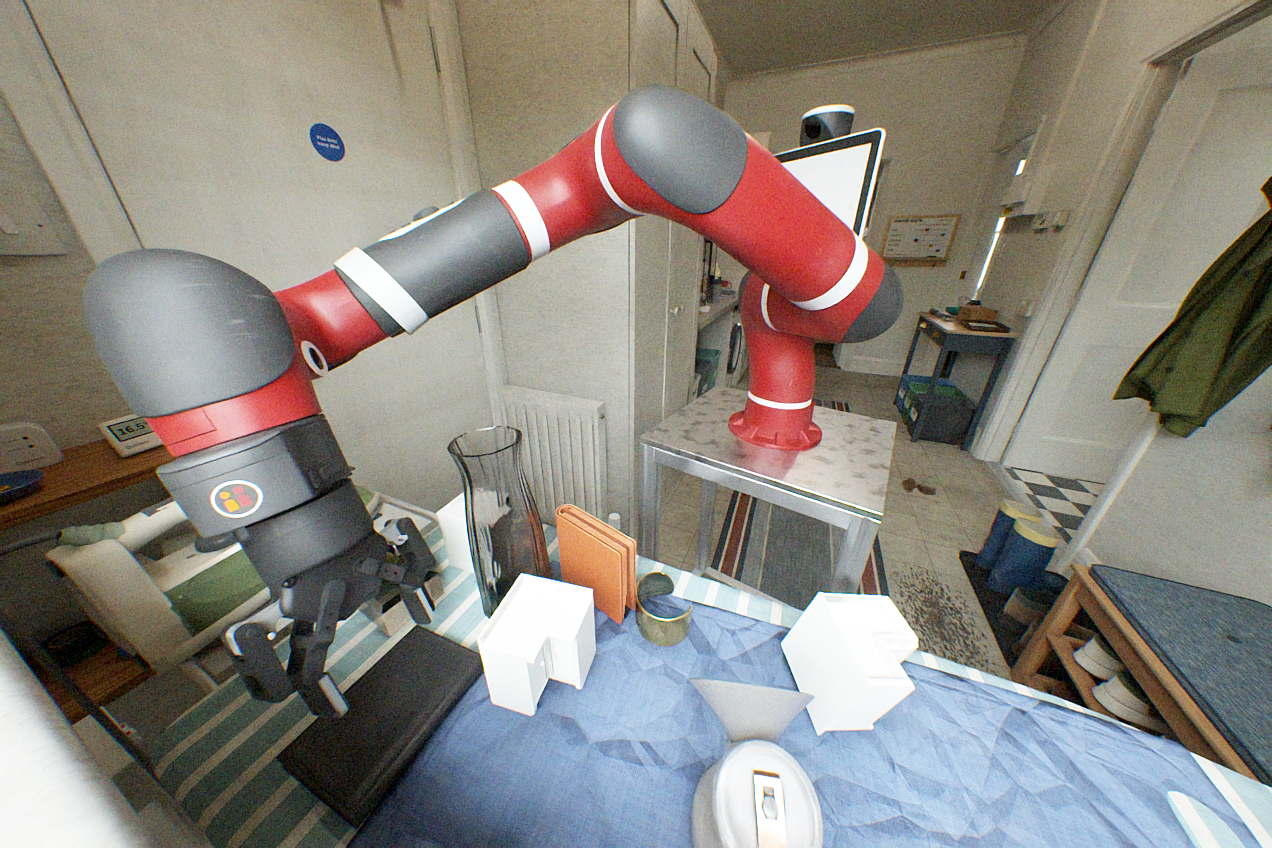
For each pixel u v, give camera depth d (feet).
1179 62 5.366
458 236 1.316
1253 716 2.249
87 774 0.451
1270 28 6.167
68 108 1.967
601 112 3.575
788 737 1.030
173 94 2.285
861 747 1.010
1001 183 17.561
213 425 0.785
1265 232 3.290
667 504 6.713
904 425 9.714
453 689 1.089
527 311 4.781
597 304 4.339
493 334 4.904
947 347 7.935
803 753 0.998
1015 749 1.006
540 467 5.121
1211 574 3.575
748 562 5.465
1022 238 8.061
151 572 1.294
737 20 9.053
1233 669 2.505
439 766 0.973
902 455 8.312
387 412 3.846
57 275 2.038
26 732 0.479
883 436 2.846
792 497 2.291
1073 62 7.405
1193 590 3.076
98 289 0.716
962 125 10.564
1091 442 7.175
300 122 2.842
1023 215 7.936
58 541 1.089
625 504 5.316
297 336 1.018
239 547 1.412
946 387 9.575
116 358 0.725
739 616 1.364
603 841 0.851
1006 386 7.545
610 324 4.366
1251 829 0.875
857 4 8.446
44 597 2.175
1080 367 6.869
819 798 0.917
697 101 1.120
